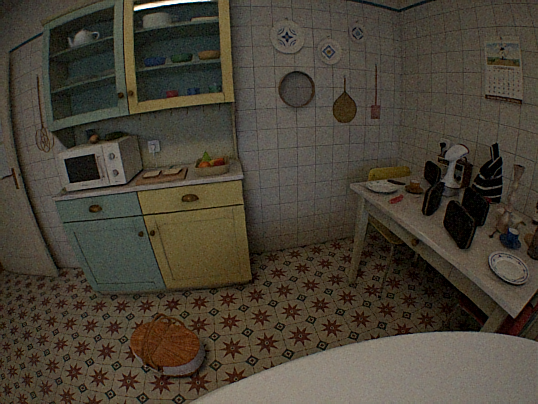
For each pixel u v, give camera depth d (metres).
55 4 0.979
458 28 1.034
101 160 1.158
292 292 1.556
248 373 0.992
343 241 2.104
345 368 0.382
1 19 0.757
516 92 0.763
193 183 1.270
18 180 1.225
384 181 1.339
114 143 1.147
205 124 1.565
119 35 1.014
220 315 1.377
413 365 0.351
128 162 1.285
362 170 1.951
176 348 0.972
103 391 0.753
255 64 1.509
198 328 1.271
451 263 0.660
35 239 1.405
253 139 1.687
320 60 1.577
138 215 1.291
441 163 1.344
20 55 1.025
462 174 1.164
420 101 1.586
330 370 0.383
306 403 0.320
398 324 1.179
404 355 0.380
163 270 1.433
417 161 1.733
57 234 1.593
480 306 0.551
